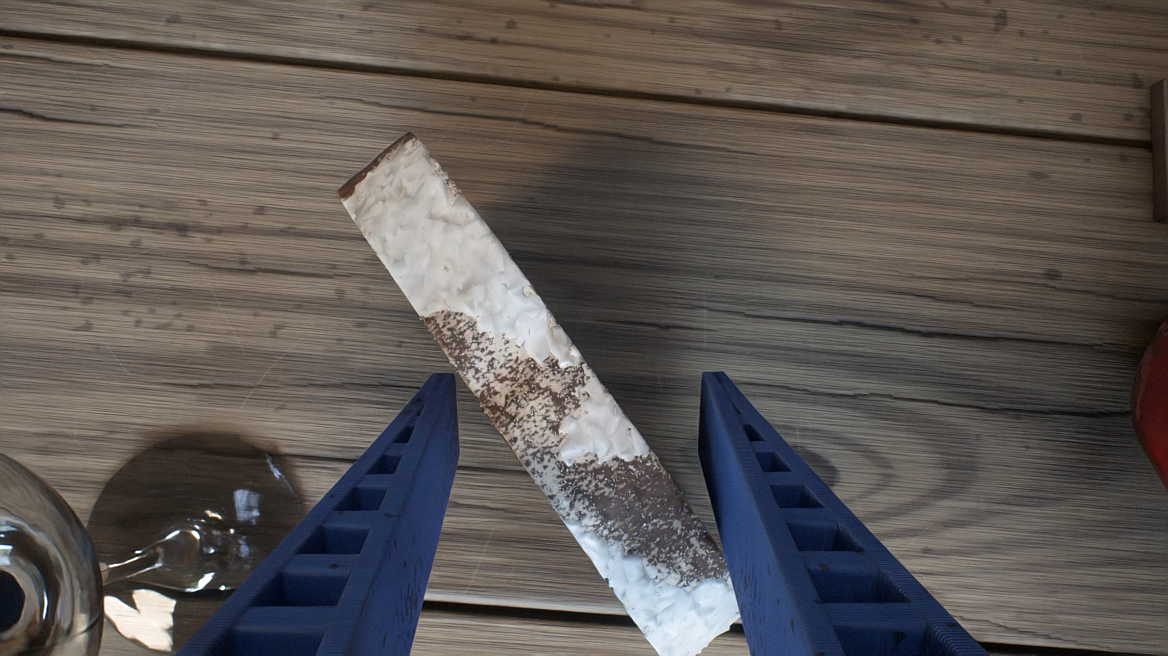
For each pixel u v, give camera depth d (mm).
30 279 206
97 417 202
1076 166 225
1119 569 209
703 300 214
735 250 217
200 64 217
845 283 217
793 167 221
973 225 221
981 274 219
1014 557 208
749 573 102
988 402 214
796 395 212
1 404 201
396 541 95
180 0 220
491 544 202
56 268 207
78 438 201
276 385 205
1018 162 224
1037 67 230
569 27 225
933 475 210
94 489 199
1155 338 189
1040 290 219
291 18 221
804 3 229
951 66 229
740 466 108
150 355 205
